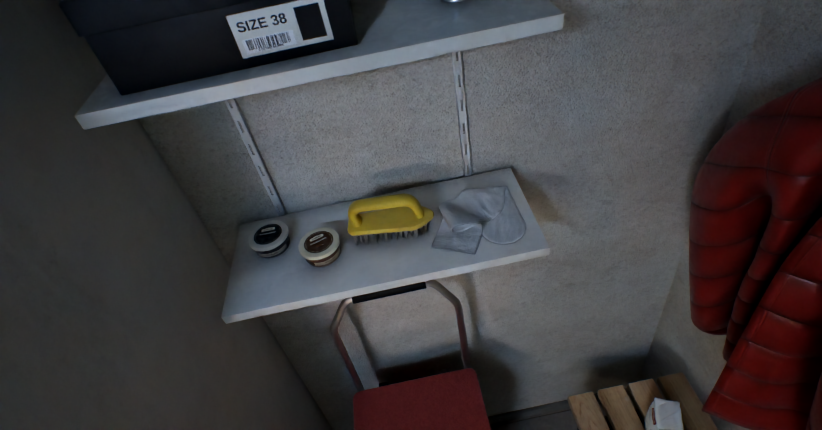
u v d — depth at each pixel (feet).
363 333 4.336
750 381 2.703
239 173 3.019
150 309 2.413
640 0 2.654
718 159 2.555
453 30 1.835
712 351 4.083
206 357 2.881
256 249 2.875
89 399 1.883
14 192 1.731
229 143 2.869
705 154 3.491
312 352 4.416
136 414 2.142
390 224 2.834
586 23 2.696
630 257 4.168
